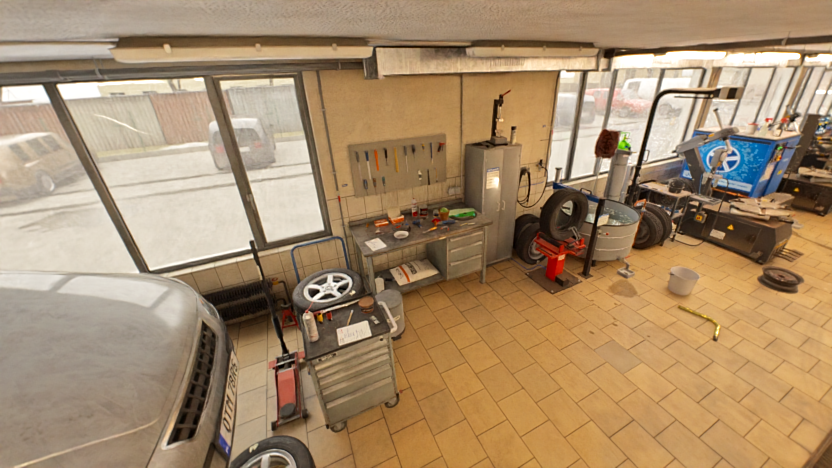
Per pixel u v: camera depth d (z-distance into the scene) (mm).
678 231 4804
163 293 1576
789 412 2244
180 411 1127
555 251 3472
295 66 2516
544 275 3923
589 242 3713
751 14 1386
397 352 2914
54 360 1056
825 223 4937
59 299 1311
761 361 2655
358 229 3378
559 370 2670
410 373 2700
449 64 2545
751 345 2816
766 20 1565
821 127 5758
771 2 1137
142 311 1398
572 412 2331
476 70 2669
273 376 2714
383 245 3032
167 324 1392
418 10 1132
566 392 2482
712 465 1967
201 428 1154
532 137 4162
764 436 2105
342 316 2172
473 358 2821
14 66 1982
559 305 3423
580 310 3338
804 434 2100
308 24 1312
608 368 2667
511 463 2036
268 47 1605
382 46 2313
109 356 1141
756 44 2182
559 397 2445
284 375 2546
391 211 3526
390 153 3350
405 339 3056
